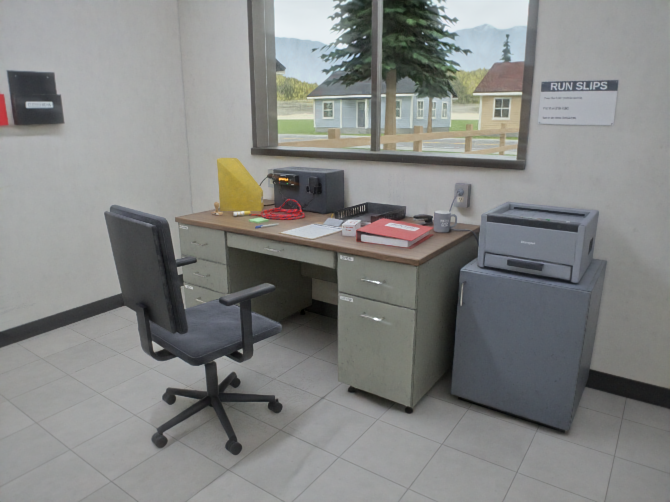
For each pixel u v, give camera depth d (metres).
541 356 1.952
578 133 2.149
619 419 2.105
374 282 2.024
